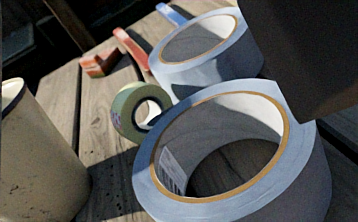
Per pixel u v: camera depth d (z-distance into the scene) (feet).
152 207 0.509
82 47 5.454
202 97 0.689
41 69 12.419
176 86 0.895
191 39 1.097
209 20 1.047
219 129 0.724
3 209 0.705
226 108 0.682
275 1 0.178
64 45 14.505
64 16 5.133
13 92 0.825
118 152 0.948
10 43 12.781
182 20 1.483
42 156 0.714
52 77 1.928
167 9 1.740
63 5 5.050
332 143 0.670
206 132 0.722
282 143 0.482
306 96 0.181
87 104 1.349
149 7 5.753
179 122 0.677
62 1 5.018
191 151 0.722
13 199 0.695
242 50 0.844
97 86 1.458
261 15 0.215
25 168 0.683
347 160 0.576
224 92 0.662
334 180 0.557
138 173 0.591
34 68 12.330
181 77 0.857
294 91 0.205
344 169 0.564
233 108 0.676
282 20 0.175
